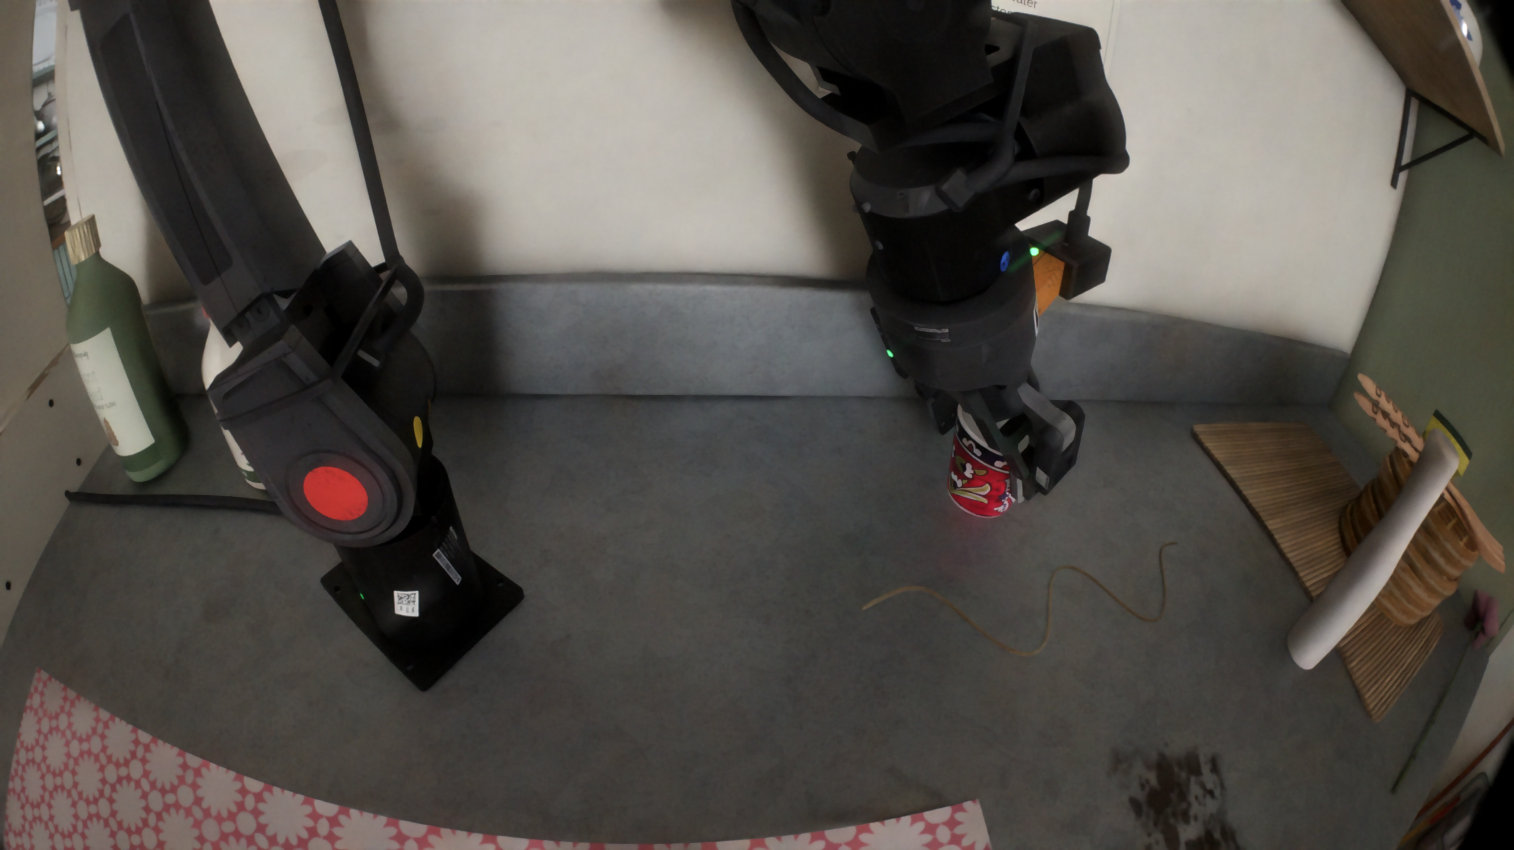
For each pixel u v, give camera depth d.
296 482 0.175
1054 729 0.252
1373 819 0.127
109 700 0.169
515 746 0.234
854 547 0.352
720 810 0.221
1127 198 0.404
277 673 0.232
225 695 0.210
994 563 0.346
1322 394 0.559
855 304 0.423
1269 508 0.387
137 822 0.122
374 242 0.373
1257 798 0.187
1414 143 0.323
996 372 0.249
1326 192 0.392
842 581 0.331
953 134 0.186
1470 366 0.283
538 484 0.371
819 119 0.199
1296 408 0.557
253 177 0.143
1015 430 0.294
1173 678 0.269
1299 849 0.145
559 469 0.384
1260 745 0.216
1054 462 0.259
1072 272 0.270
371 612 0.254
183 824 0.139
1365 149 0.351
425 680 0.247
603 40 0.318
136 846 0.111
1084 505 0.391
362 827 0.180
